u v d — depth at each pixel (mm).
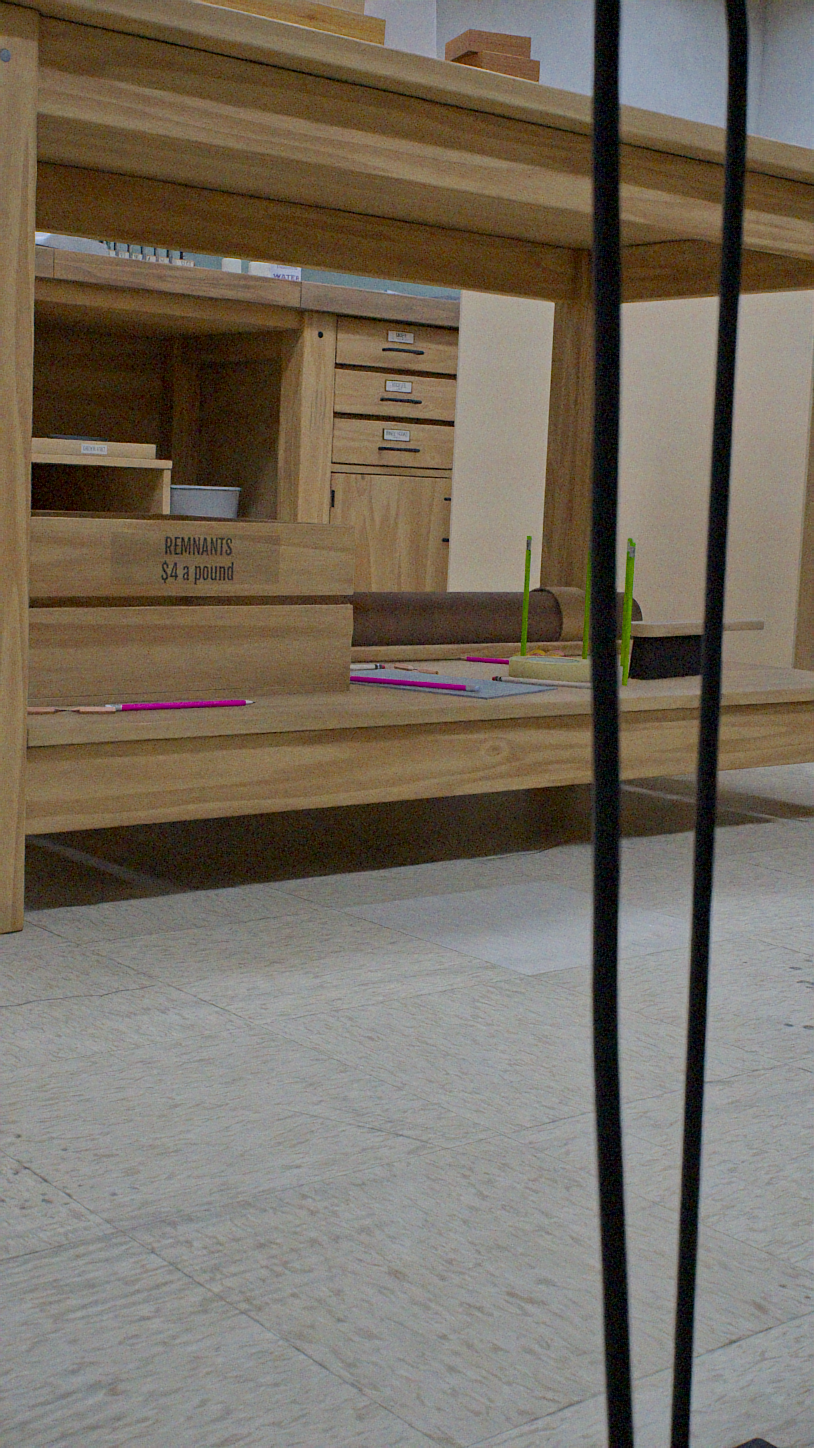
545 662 2446
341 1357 937
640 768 2328
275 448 4373
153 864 2120
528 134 2078
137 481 4046
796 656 3331
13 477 1713
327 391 4189
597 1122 413
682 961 1779
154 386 4602
